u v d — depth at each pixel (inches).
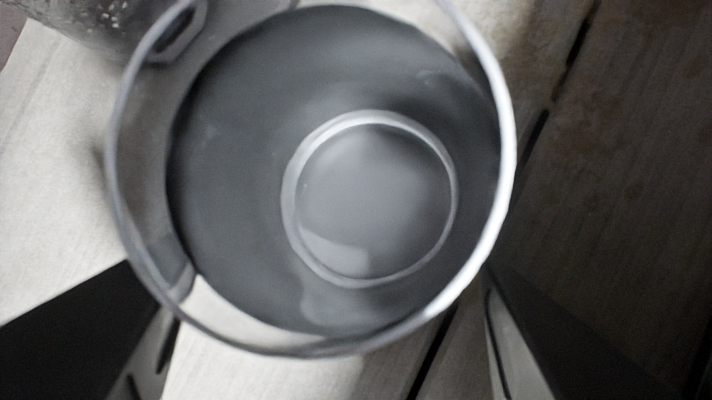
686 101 7.65
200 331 2.69
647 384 3.21
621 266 7.56
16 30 49.62
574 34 8.08
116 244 8.73
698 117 7.61
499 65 8.12
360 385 7.95
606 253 7.61
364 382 7.95
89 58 9.15
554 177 7.82
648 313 7.45
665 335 7.39
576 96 7.85
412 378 7.93
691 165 7.56
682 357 7.33
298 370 8.11
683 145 7.60
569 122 7.86
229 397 8.23
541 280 7.70
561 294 7.64
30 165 9.11
